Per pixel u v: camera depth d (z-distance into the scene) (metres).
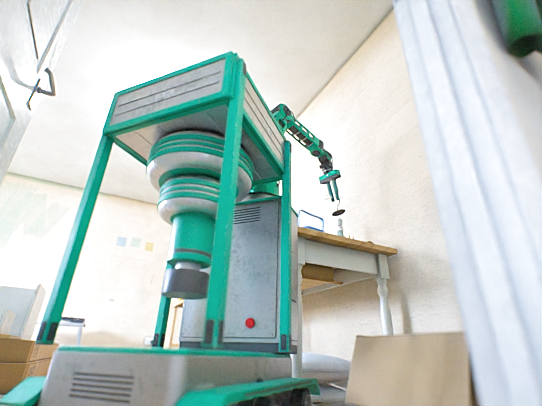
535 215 0.399
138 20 2.344
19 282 4.024
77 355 0.675
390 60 2.109
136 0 2.212
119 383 0.607
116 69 2.757
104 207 4.839
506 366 0.365
